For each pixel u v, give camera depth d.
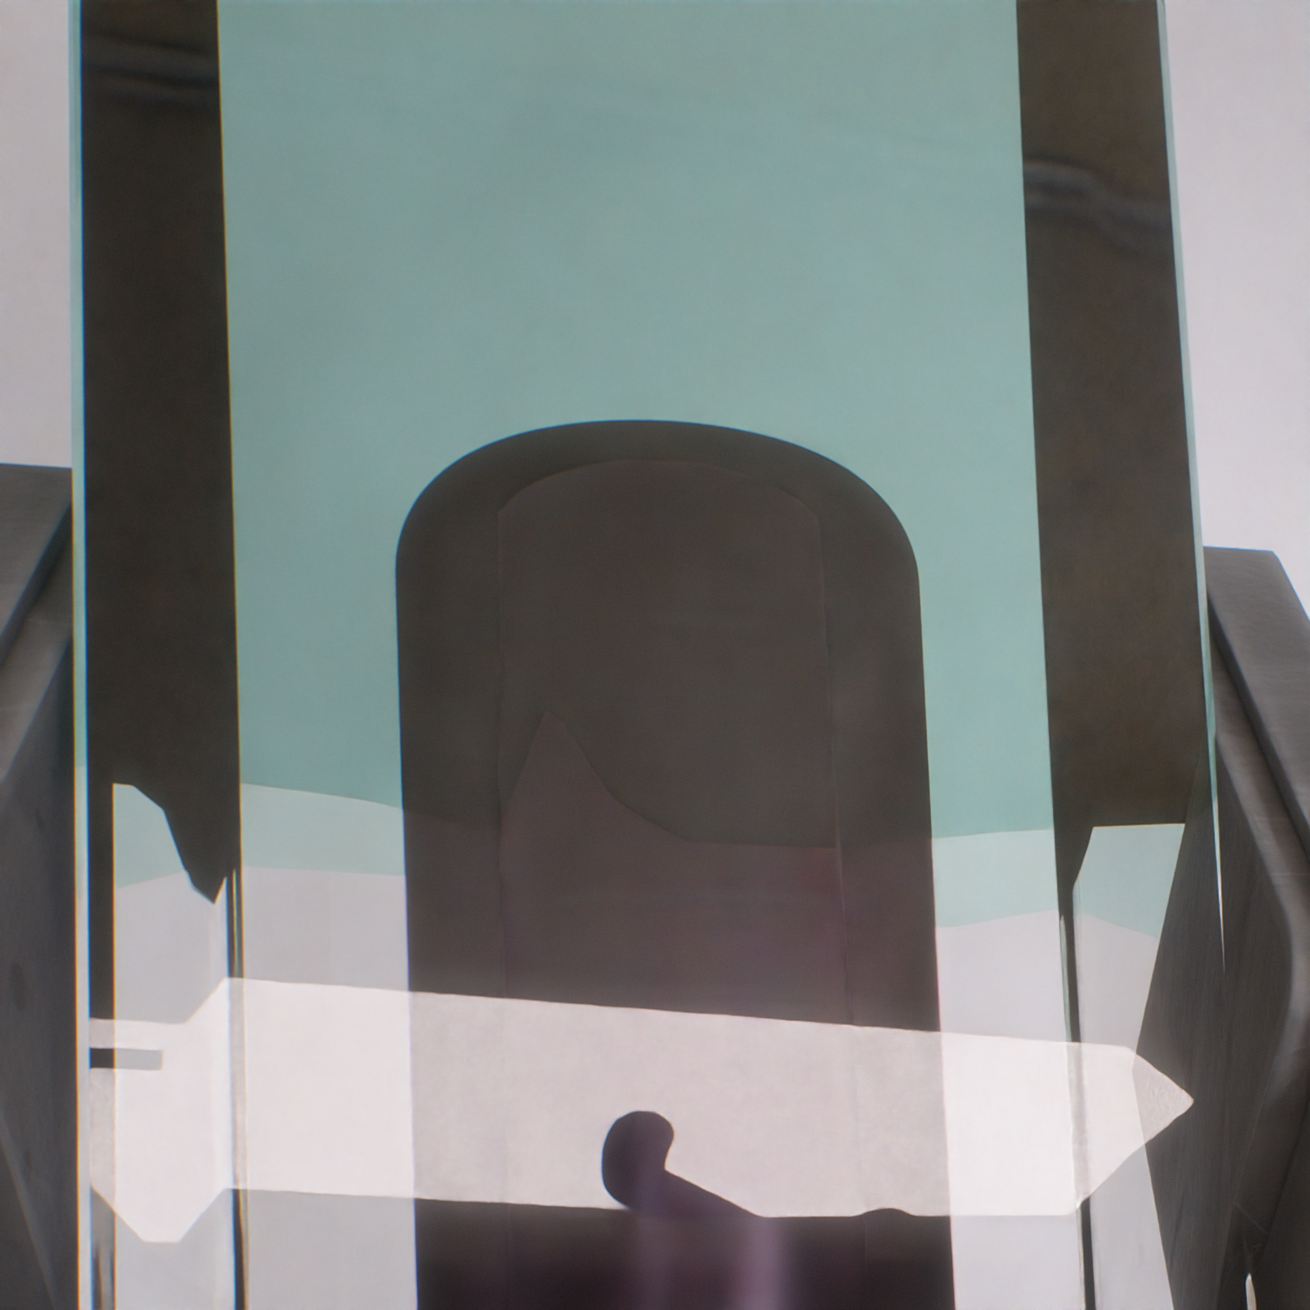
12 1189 0.076
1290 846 0.084
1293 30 0.375
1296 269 0.378
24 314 0.327
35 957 0.078
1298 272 0.379
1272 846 0.084
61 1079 0.082
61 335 0.329
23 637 0.082
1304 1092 0.083
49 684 0.080
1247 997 0.085
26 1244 0.078
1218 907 0.089
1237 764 0.089
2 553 0.085
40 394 0.328
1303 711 0.091
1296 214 0.378
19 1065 0.076
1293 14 0.375
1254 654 0.094
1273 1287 0.088
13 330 0.327
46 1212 0.080
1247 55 0.373
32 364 0.328
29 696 0.079
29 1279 0.079
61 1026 0.082
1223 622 0.096
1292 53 0.375
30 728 0.078
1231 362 0.377
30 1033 0.078
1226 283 0.375
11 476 0.090
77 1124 0.084
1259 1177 0.086
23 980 0.077
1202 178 0.373
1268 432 0.379
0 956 0.074
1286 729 0.089
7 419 0.327
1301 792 0.085
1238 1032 0.086
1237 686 0.093
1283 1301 0.086
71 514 0.089
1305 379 0.380
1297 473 0.381
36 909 0.078
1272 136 0.376
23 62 0.324
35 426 0.329
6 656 0.081
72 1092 0.083
